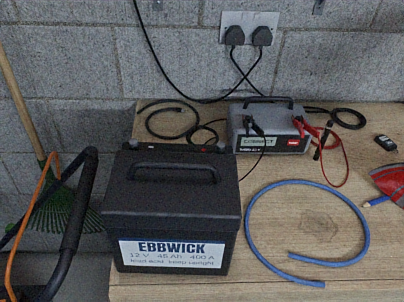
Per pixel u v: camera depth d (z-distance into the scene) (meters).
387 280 0.615
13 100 0.889
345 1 0.811
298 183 0.772
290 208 0.723
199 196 0.497
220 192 0.504
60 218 1.395
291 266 0.626
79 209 0.611
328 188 0.757
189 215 0.473
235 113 0.820
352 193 0.761
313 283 0.596
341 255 0.646
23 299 0.613
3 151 1.116
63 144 1.107
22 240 1.501
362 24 0.853
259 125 0.790
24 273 1.512
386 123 0.955
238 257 0.634
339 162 0.832
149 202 0.485
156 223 0.485
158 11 0.810
